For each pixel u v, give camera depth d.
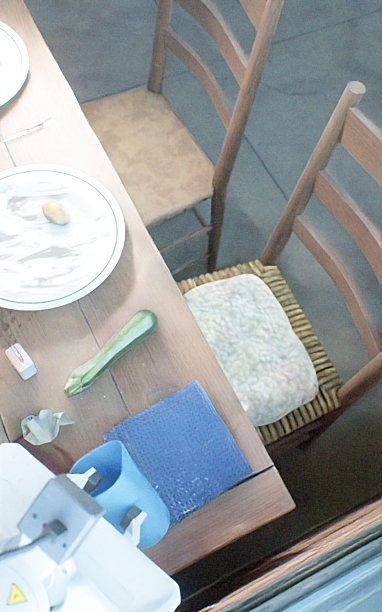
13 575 0.407
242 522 0.763
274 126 2.078
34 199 0.962
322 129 2.085
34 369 0.824
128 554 0.482
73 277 0.893
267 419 1.110
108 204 0.948
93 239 0.932
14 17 1.158
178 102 2.102
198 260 1.645
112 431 0.803
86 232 0.939
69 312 0.883
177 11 2.313
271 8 0.994
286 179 1.976
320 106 2.133
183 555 0.742
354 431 1.599
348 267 1.833
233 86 2.153
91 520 0.396
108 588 0.452
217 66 2.194
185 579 1.412
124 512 0.548
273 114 2.103
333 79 2.198
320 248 1.106
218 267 1.806
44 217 0.947
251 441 0.811
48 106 1.063
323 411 1.152
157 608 0.449
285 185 1.964
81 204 0.957
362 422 1.612
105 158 1.018
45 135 1.033
